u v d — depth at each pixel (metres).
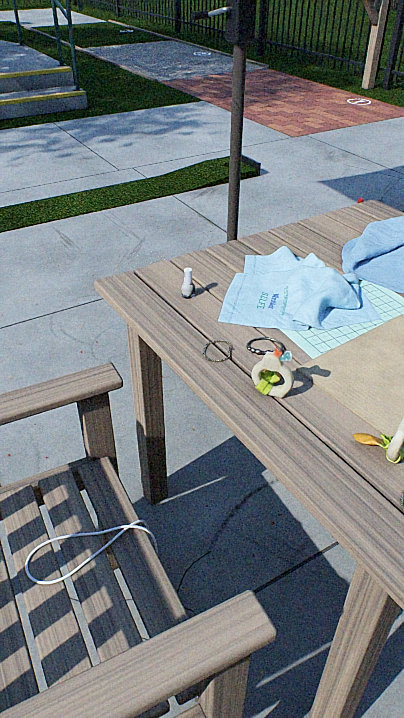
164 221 3.231
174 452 1.810
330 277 1.163
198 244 2.998
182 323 1.117
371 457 0.837
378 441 0.836
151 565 1.010
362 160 4.098
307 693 1.242
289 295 1.177
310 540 1.552
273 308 1.152
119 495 1.134
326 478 0.804
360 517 0.751
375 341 1.058
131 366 1.370
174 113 5.107
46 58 5.620
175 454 1.803
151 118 4.970
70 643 0.900
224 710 0.815
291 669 1.282
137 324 1.115
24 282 2.669
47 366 2.160
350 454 0.841
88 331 2.348
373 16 5.484
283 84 6.073
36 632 0.913
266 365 0.906
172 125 4.798
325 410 0.918
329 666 0.998
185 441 1.849
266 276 1.248
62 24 9.721
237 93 1.642
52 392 1.071
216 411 0.932
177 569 1.480
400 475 0.810
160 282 1.246
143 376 1.342
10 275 2.722
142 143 4.394
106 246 2.974
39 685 1.252
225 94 5.691
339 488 0.790
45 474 1.205
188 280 1.171
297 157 4.144
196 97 5.597
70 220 3.235
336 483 0.797
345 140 4.483
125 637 0.908
